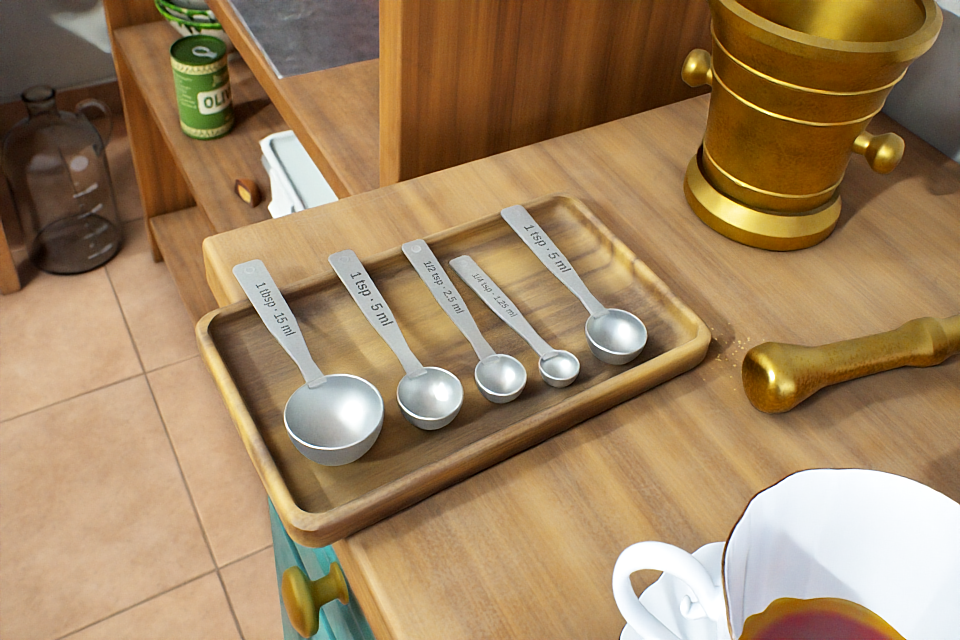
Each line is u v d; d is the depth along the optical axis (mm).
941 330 431
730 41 457
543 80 591
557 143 569
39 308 1709
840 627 303
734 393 431
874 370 426
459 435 394
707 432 413
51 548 1366
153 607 1310
